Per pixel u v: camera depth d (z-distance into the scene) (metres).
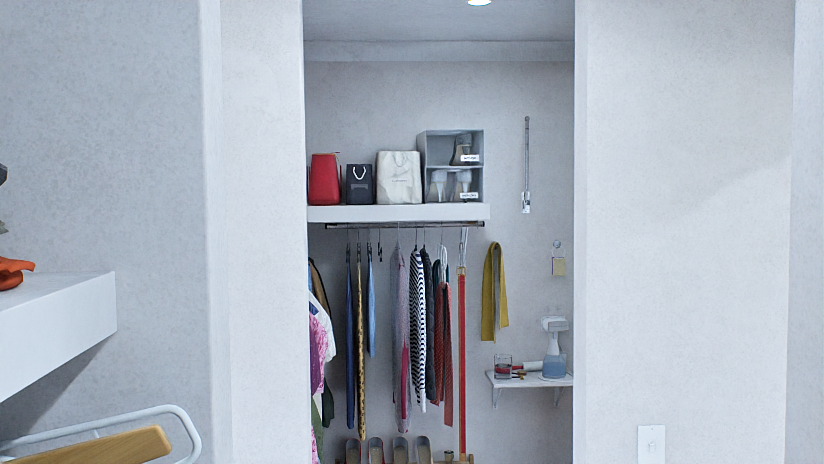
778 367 1.908
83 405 0.781
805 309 0.903
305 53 3.268
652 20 1.823
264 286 1.801
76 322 0.666
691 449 1.907
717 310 1.886
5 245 0.764
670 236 1.864
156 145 0.767
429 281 2.898
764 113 1.859
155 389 0.785
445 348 3.144
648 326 1.876
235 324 1.803
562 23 2.928
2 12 0.748
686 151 1.852
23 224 0.764
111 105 0.762
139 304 0.778
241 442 1.824
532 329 3.441
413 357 3.163
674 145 1.848
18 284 0.644
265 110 1.773
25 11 0.749
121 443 0.650
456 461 3.435
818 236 0.875
